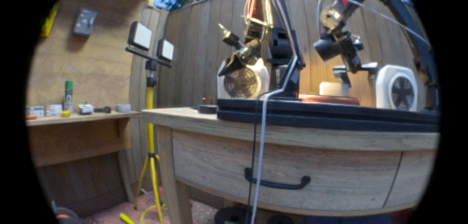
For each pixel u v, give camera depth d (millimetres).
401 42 488
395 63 543
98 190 748
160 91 1341
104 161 849
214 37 1071
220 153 359
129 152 1084
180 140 412
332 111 215
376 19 563
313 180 270
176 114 357
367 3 567
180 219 447
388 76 425
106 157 871
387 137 169
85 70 636
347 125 204
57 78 445
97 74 729
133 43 603
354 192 227
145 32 674
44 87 358
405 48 476
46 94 378
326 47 342
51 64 382
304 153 279
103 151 792
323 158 262
